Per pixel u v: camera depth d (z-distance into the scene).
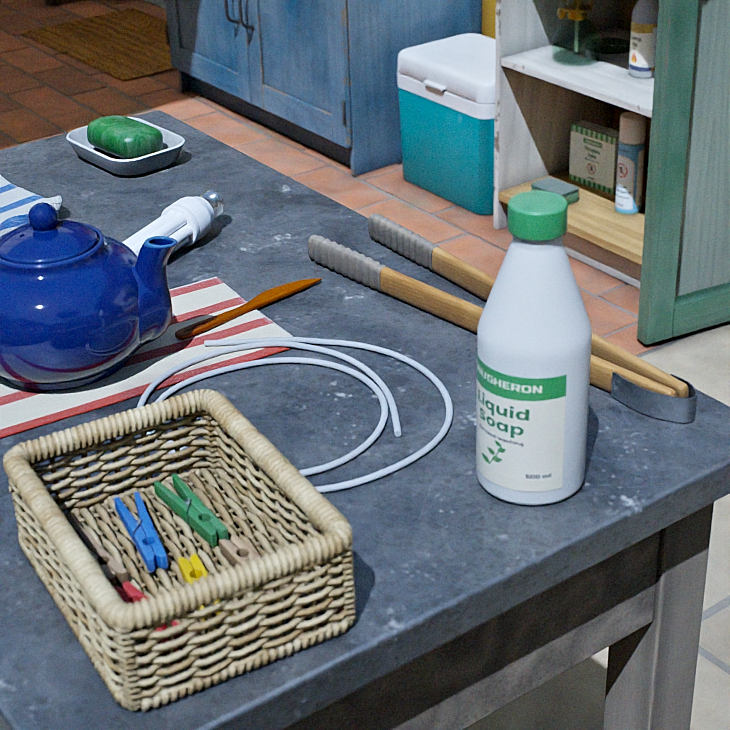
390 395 1.042
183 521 0.903
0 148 3.882
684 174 2.623
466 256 3.178
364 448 0.984
